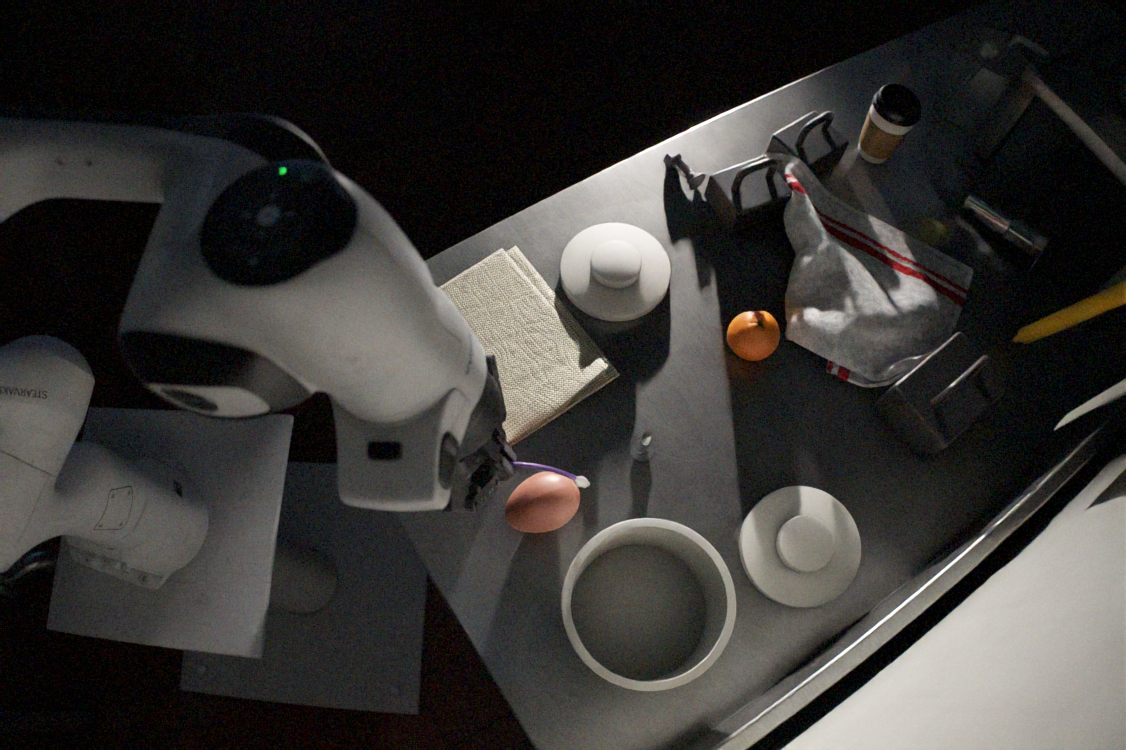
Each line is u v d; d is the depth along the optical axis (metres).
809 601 0.713
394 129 1.976
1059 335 0.849
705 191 0.898
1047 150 0.967
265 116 0.389
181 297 0.319
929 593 0.651
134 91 2.051
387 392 0.378
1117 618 0.365
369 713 1.418
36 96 2.061
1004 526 0.676
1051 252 0.896
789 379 0.818
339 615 1.480
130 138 0.368
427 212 1.870
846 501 0.766
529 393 0.800
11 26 2.214
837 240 0.879
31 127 0.345
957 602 0.663
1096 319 0.859
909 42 1.039
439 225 1.855
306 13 2.170
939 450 0.745
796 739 0.600
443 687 1.443
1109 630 0.360
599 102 2.021
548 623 0.716
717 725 0.680
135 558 0.828
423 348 0.372
